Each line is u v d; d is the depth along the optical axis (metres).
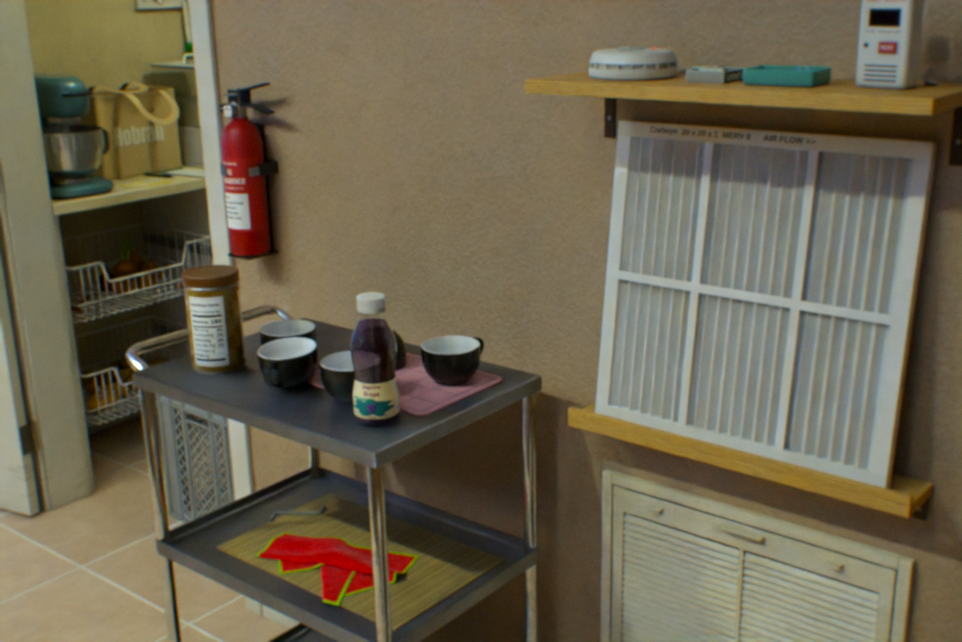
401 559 2.065
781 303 1.676
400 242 2.215
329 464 2.527
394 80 2.121
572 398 2.037
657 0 1.737
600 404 1.902
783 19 1.620
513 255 2.042
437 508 2.229
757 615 1.890
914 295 1.563
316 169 2.316
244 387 1.946
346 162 2.256
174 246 3.890
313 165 2.319
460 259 2.126
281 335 2.105
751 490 1.847
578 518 2.099
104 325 3.973
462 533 2.169
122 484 3.590
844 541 1.752
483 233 2.075
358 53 2.162
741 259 1.718
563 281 1.985
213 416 3.110
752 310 1.723
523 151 1.971
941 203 1.543
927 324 1.597
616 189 1.830
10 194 3.147
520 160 1.980
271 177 2.411
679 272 1.786
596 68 1.645
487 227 2.065
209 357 2.003
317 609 1.918
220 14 2.386
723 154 1.710
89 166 3.362
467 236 2.101
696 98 1.516
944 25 1.485
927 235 1.566
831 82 1.541
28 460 3.329
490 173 2.029
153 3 3.884
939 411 1.616
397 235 2.216
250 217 2.371
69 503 3.467
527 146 1.962
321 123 2.274
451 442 2.263
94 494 3.524
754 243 1.700
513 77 1.945
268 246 2.419
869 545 1.738
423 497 2.356
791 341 1.673
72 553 3.161
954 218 1.538
